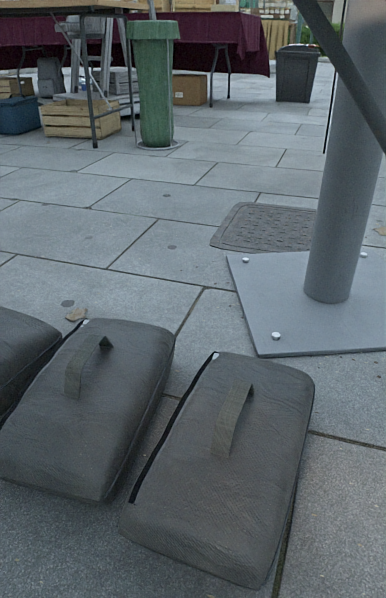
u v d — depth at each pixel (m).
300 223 1.460
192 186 1.801
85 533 0.556
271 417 0.595
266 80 5.682
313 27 0.327
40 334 0.782
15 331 0.760
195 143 2.469
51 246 1.297
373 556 0.529
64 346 0.730
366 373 0.826
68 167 2.031
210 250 1.283
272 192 1.739
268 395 0.631
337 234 0.916
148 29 1.991
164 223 1.459
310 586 0.500
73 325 0.954
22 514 0.576
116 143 2.458
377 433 0.702
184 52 4.104
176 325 0.955
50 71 4.003
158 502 0.496
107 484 0.546
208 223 1.462
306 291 1.044
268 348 0.869
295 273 1.139
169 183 1.833
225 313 0.998
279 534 0.484
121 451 0.580
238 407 0.549
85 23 2.758
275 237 1.361
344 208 0.881
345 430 0.708
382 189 1.784
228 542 0.459
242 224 1.452
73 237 1.354
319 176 1.931
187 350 0.881
